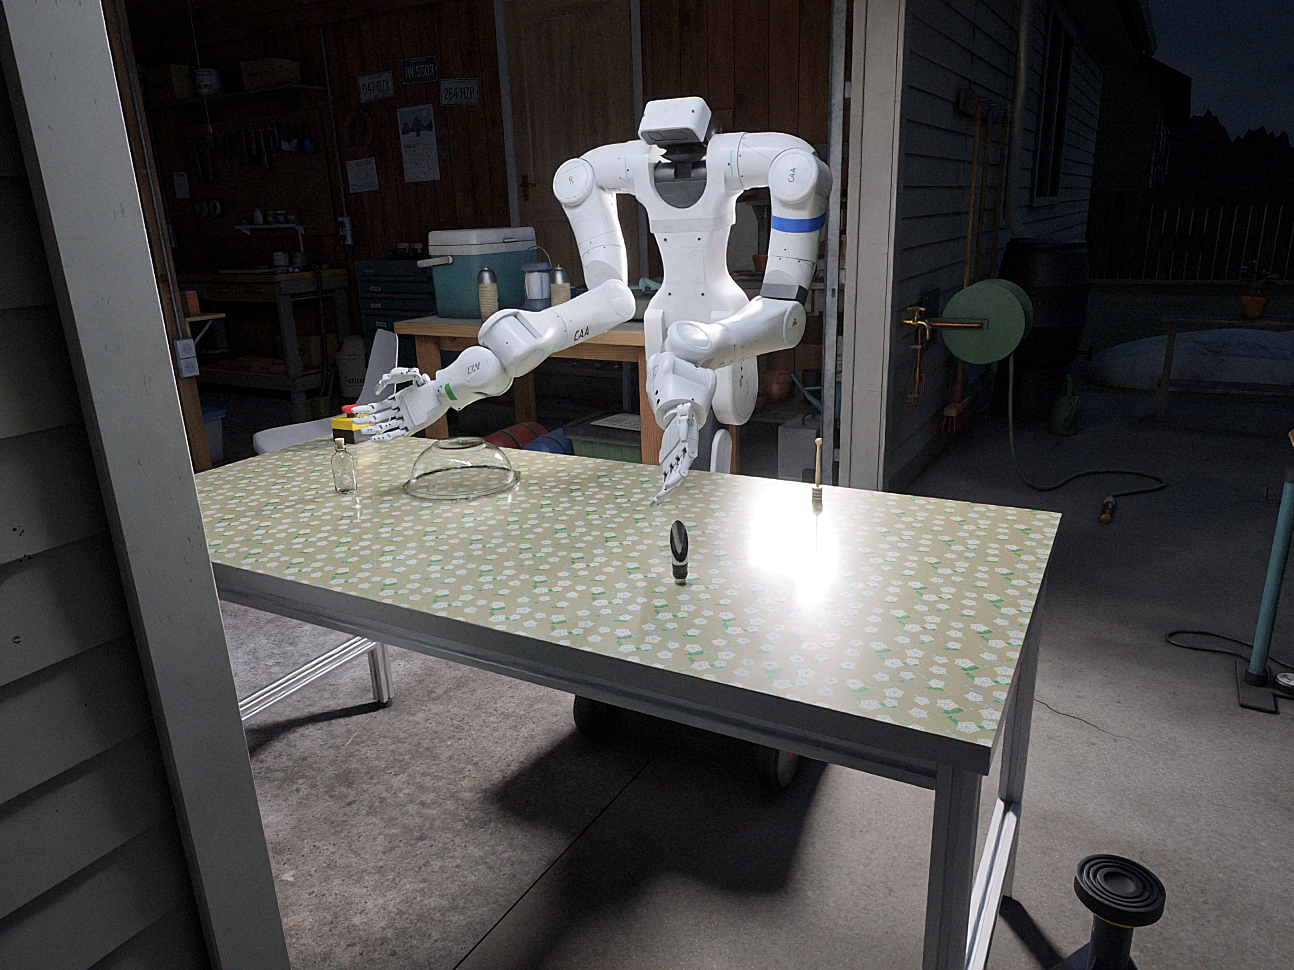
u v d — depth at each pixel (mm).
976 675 941
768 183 1647
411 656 2586
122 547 896
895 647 1006
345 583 1240
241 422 5715
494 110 5236
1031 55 5386
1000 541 1304
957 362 4587
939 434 4380
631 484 1639
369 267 5435
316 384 6085
